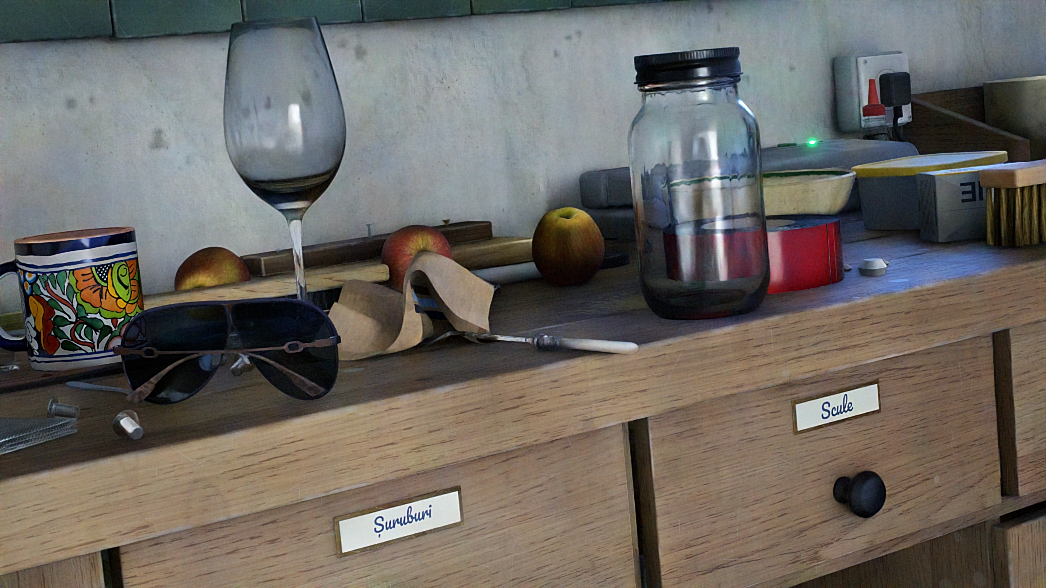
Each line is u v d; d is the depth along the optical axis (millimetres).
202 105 1639
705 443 1204
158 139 1610
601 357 1092
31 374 1229
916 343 1264
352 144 1738
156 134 1609
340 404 994
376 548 1050
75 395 1117
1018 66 2336
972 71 2283
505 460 1104
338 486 983
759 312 1202
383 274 1427
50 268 1217
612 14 1924
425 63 1783
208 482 936
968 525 1401
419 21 1775
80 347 1223
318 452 975
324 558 1029
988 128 2061
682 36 1985
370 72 1741
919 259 1414
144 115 1601
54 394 1129
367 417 993
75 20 1519
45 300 1222
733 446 1219
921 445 1335
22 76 1537
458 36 1806
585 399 1085
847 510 1290
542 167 1873
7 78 1529
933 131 2126
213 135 1647
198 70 1634
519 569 1114
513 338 1135
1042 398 1420
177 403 1049
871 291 1254
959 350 1356
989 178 1429
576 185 1900
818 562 1275
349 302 1240
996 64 2310
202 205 1639
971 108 2241
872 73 2100
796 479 1257
